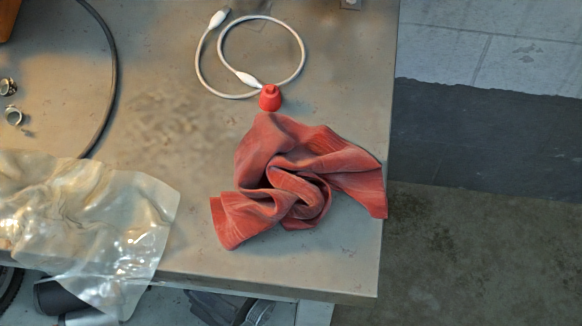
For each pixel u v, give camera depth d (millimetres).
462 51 1642
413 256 2024
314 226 1035
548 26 1549
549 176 2009
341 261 1039
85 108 1127
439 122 1866
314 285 1023
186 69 1162
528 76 1685
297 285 1023
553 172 1991
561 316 1967
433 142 1940
